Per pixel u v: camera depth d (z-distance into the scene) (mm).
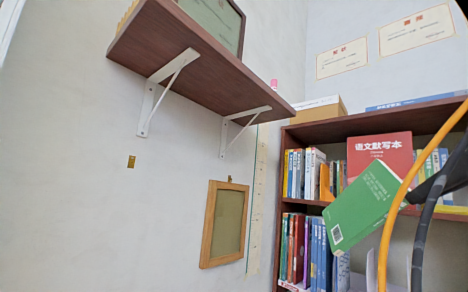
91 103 367
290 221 773
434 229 695
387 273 756
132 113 422
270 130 851
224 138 625
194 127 545
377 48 959
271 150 849
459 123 637
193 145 539
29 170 303
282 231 786
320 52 1164
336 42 1108
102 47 386
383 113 626
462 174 228
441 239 679
